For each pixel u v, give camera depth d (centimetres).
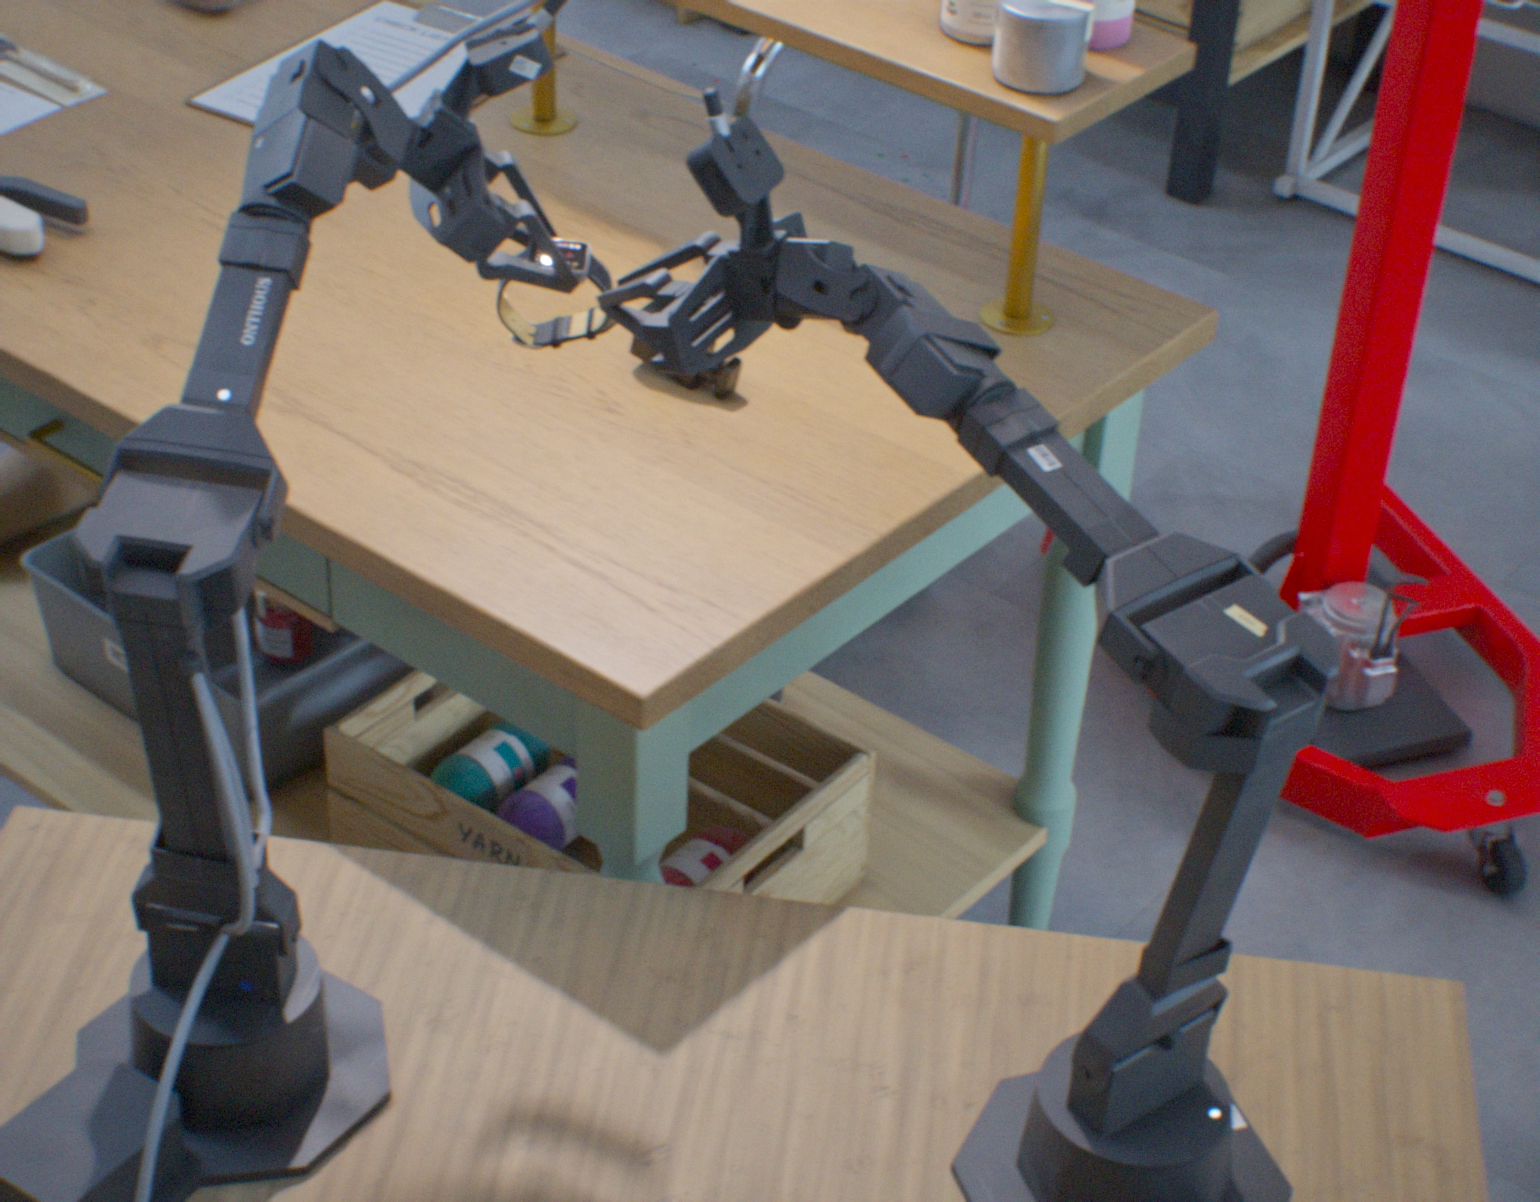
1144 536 154.2
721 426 214.2
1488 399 382.1
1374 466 306.9
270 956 172.2
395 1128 177.4
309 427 211.6
